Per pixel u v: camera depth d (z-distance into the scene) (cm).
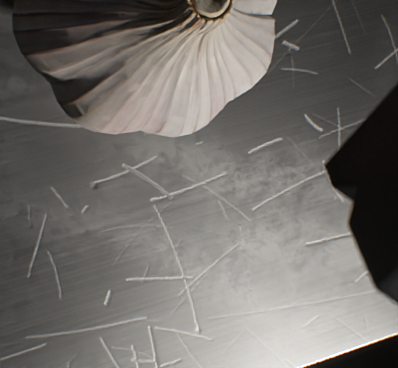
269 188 23.2
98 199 21.5
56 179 21.0
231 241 23.1
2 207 20.7
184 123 18.2
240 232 23.2
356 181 5.3
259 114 22.6
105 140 21.2
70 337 22.1
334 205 24.0
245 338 23.9
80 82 17.2
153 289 22.6
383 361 135.1
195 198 22.5
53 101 20.6
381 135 5.3
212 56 17.0
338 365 132.3
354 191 5.4
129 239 22.0
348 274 24.7
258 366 24.3
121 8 16.2
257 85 22.4
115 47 16.5
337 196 24.0
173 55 16.5
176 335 23.2
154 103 17.4
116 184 21.6
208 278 23.1
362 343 25.4
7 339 21.5
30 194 20.9
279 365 24.5
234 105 22.3
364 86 23.5
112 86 17.0
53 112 20.6
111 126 17.8
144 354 22.9
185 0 14.6
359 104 23.6
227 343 23.8
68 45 16.7
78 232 21.5
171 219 22.3
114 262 22.0
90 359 22.4
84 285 21.9
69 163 21.0
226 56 17.3
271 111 22.7
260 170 22.9
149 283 22.5
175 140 21.9
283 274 23.9
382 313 25.4
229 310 23.6
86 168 21.2
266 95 22.5
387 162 5.1
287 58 22.5
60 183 21.1
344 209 24.2
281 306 24.1
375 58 23.4
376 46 23.4
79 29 16.5
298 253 23.9
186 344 23.3
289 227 23.7
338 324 25.0
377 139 5.3
